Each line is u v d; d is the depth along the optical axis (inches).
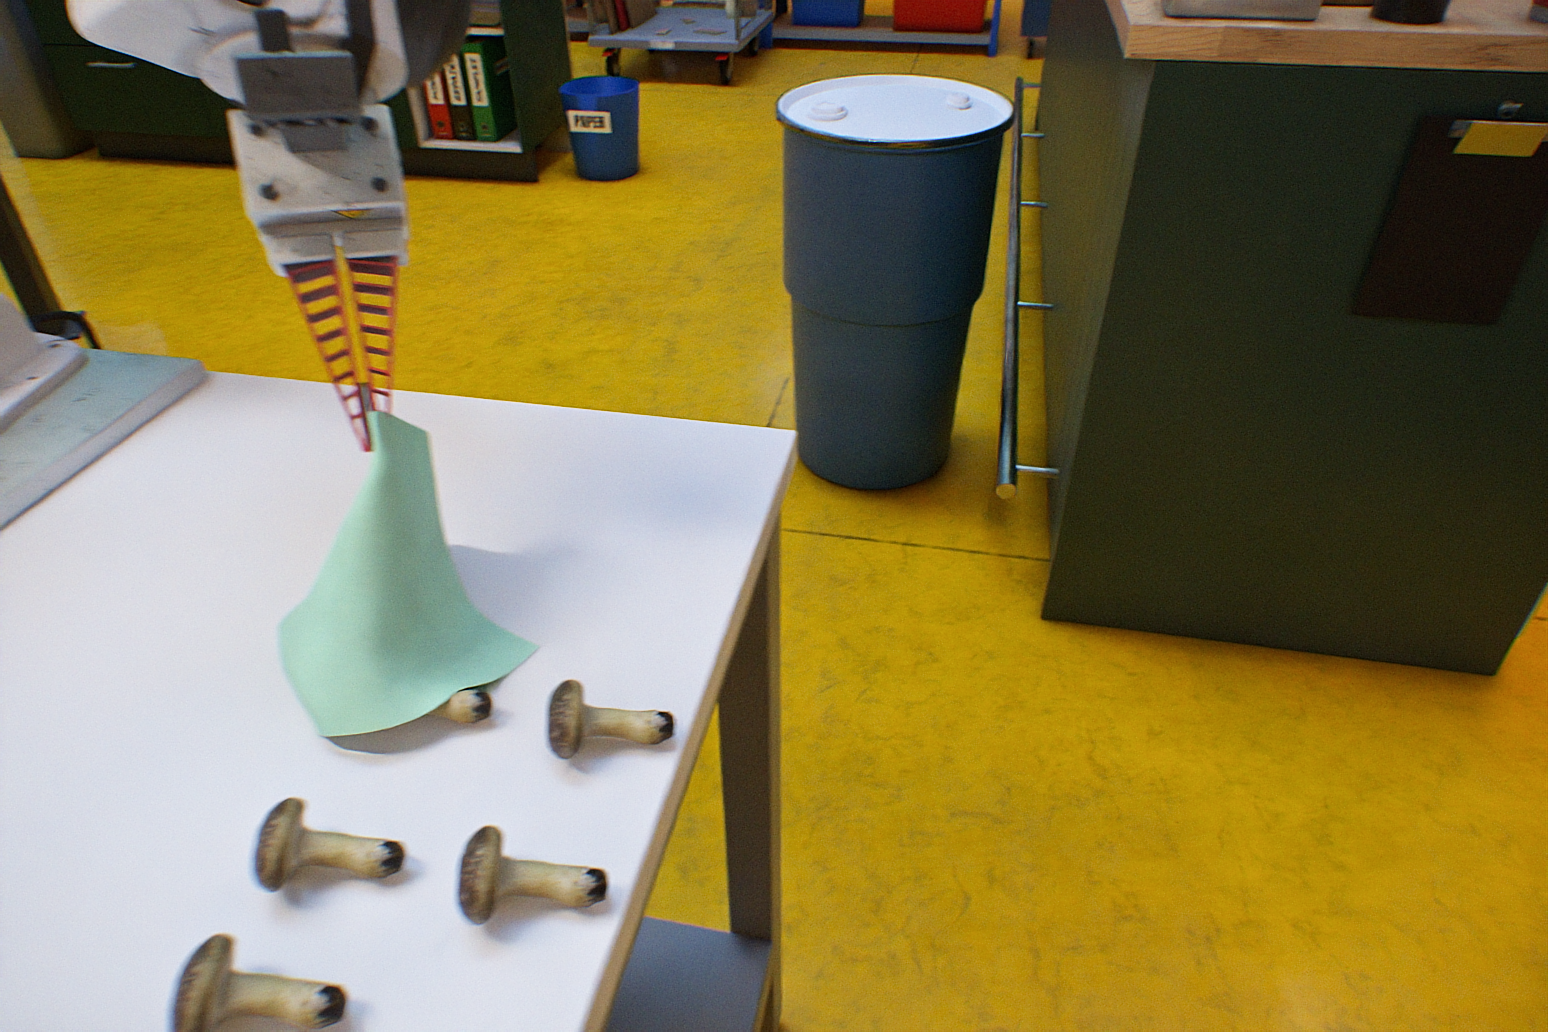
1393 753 57.40
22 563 22.95
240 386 29.63
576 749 17.45
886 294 67.35
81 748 18.51
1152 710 60.22
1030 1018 45.35
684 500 24.71
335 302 108.98
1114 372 55.57
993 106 68.84
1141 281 52.32
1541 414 52.10
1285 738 58.37
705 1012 36.41
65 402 27.65
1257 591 62.03
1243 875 51.13
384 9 17.85
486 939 15.37
